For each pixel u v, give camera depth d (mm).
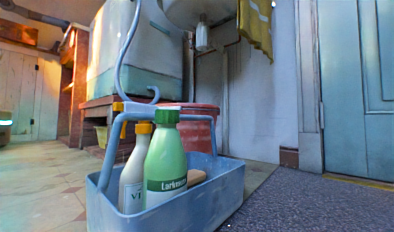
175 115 227
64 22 1325
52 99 1404
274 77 688
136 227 154
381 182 469
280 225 279
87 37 1067
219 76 885
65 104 1421
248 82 767
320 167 548
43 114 1355
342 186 447
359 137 504
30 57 1306
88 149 864
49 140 1325
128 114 235
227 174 283
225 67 813
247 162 683
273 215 308
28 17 1190
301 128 592
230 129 818
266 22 519
